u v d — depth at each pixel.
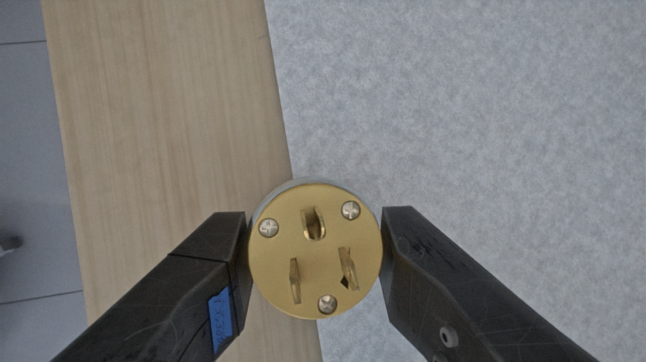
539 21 0.140
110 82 0.126
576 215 0.142
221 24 0.131
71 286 0.814
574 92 0.142
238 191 0.131
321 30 0.131
